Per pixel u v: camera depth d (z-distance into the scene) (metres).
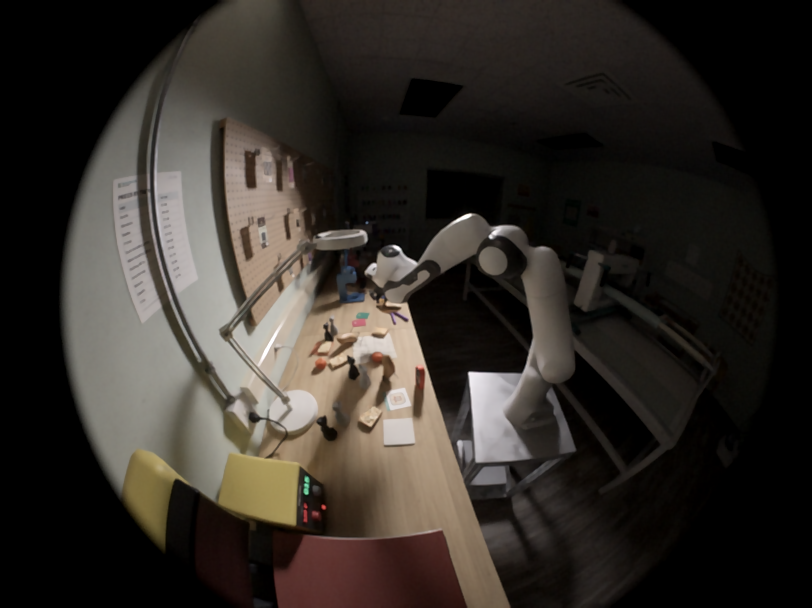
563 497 0.816
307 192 1.142
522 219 4.481
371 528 0.330
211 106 0.214
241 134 0.382
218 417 0.340
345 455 0.524
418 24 0.563
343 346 0.997
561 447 0.537
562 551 0.457
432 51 0.885
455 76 1.257
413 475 0.485
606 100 0.855
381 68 1.122
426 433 0.618
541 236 4.791
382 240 3.205
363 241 0.595
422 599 0.114
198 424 0.258
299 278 1.132
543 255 0.434
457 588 0.137
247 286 0.556
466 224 0.514
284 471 0.302
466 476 0.614
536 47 0.599
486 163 3.738
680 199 1.281
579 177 3.237
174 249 0.251
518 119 2.050
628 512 0.474
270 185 0.662
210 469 0.230
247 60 0.226
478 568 0.221
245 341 0.554
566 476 0.952
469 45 0.763
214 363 0.381
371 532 0.319
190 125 0.179
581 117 1.404
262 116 0.488
